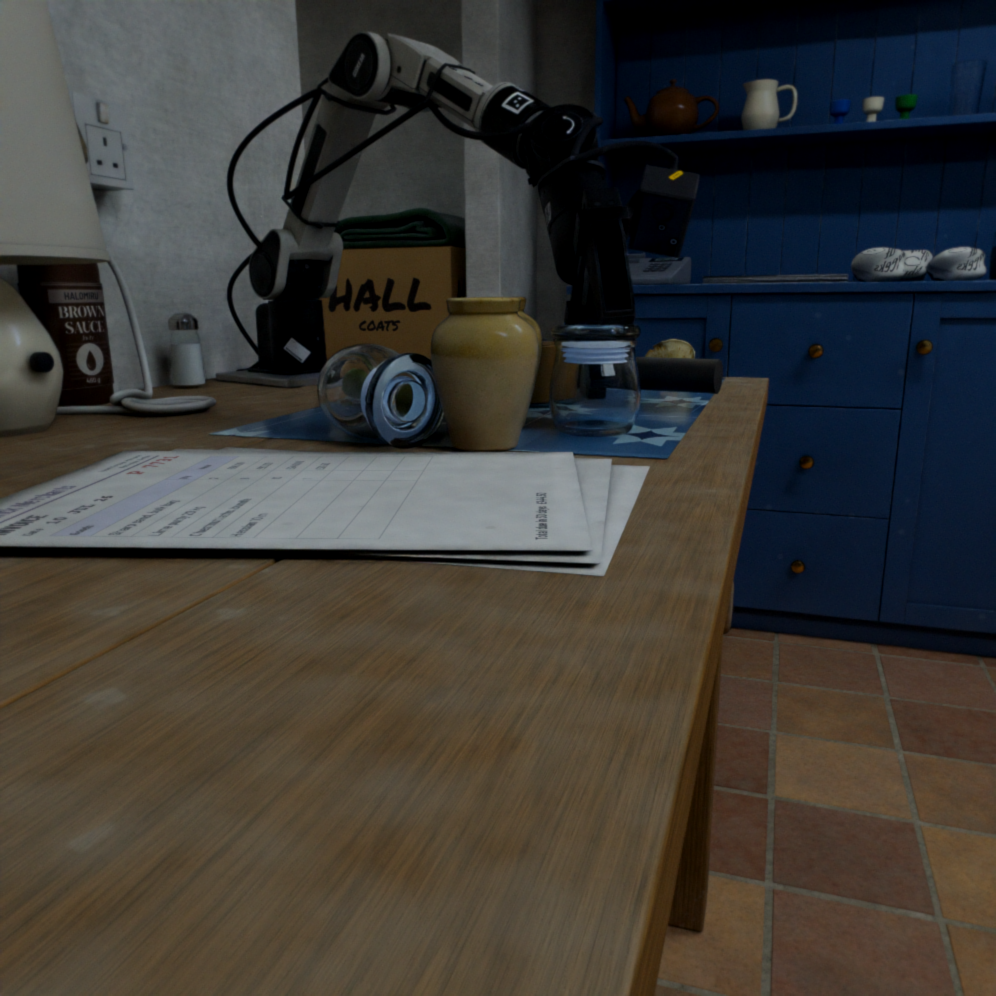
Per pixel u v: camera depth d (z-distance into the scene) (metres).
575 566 0.326
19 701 0.222
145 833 0.166
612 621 0.272
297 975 0.131
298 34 2.594
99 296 0.820
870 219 2.189
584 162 0.681
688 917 1.138
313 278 1.032
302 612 0.282
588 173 0.685
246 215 1.166
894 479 1.941
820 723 1.691
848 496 1.979
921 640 2.033
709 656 0.254
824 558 2.030
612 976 0.131
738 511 0.409
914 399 1.884
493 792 0.179
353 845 0.162
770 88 2.074
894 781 1.488
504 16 2.100
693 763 0.220
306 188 0.951
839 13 2.104
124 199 0.952
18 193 0.578
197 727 0.207
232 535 0.354
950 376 1.856
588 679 0.231
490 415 0.547
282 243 0.973
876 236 2.193
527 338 0.541
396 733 0.204
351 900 0.147
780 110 2.197
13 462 0.545
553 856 0.159
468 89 0.768
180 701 0.221
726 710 1.747
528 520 0.374
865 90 2.124
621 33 2.277
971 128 1.987
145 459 0.519
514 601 0.290
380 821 0.170
